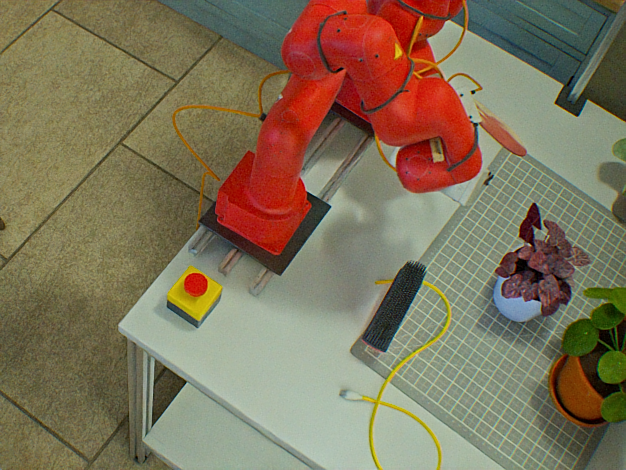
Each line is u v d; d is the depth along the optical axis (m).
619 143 1.574
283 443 1.357
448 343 1.444
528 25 2.100
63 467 2.133
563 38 2.056
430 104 1.111
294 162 1.338
